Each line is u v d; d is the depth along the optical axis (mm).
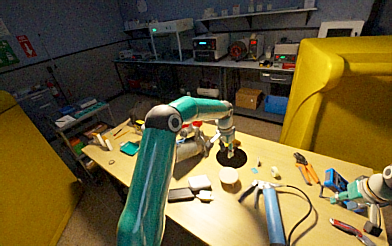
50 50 2903
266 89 2745
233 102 2837
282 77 1909
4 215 1034
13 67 2545
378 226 340
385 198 343
